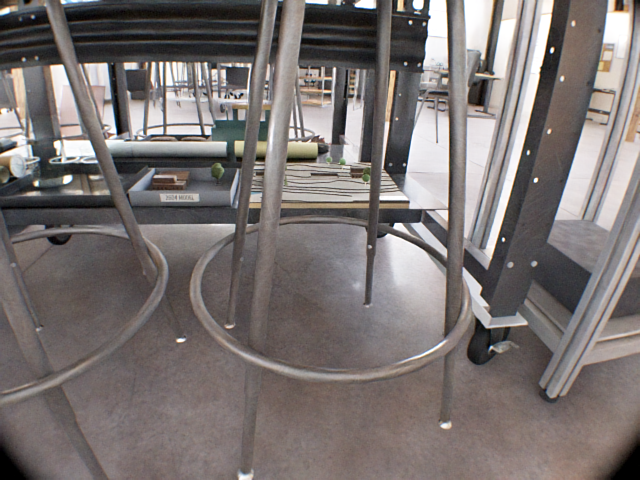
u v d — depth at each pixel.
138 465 0.479
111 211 0.771
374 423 0.581
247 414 0.442
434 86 8.714
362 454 0.527
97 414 0.551
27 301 0.670
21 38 0.834
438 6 7.897
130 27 0.876
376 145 0.634
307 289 0.942
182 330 0.768
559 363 0.596
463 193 0.429
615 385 0.645
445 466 0.508
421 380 0.673
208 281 0.952
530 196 0.510
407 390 0.649
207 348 0.723
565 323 0.620
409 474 0.497
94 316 0.784
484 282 0.615
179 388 0.623
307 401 0.618
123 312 0.807
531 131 0.490
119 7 0.850
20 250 1.029
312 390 0.641
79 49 0.875
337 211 0.844
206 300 0.874
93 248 1.077
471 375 0.686
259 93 0.526
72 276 0.925
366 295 0.862
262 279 0.385
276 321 0.816
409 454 0.528
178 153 1.212
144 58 0.905
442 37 8.199
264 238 0.372
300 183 0.933
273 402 0.612
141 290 0.894
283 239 1.210
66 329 0.733
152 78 7.828
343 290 0.946
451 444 0.544
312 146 1.265
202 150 1.218
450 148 0.416
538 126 0.475
